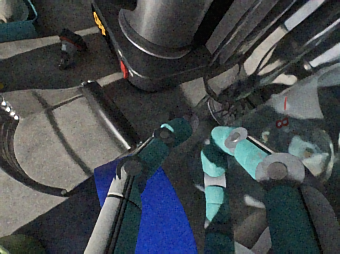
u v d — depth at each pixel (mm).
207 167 118
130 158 86
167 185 110
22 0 231
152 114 254
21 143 181
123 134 199
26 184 129
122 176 77
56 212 169
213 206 107
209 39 283
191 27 216
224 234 98
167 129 110
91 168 196
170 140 103
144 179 80
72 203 177
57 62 231
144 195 103
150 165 87
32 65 217
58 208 171
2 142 151
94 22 282
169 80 248
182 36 224
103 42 272
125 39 233
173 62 250
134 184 75
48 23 249
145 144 97
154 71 230
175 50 246
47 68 222
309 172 53
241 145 81
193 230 211
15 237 136
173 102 277
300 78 308
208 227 103
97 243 56
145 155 89
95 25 280
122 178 76
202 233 214
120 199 68
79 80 232
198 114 287
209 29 275
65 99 207
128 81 248
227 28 247
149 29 211
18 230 155
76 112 214
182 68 252
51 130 196
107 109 202
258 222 249
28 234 156
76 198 180
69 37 218
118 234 59
